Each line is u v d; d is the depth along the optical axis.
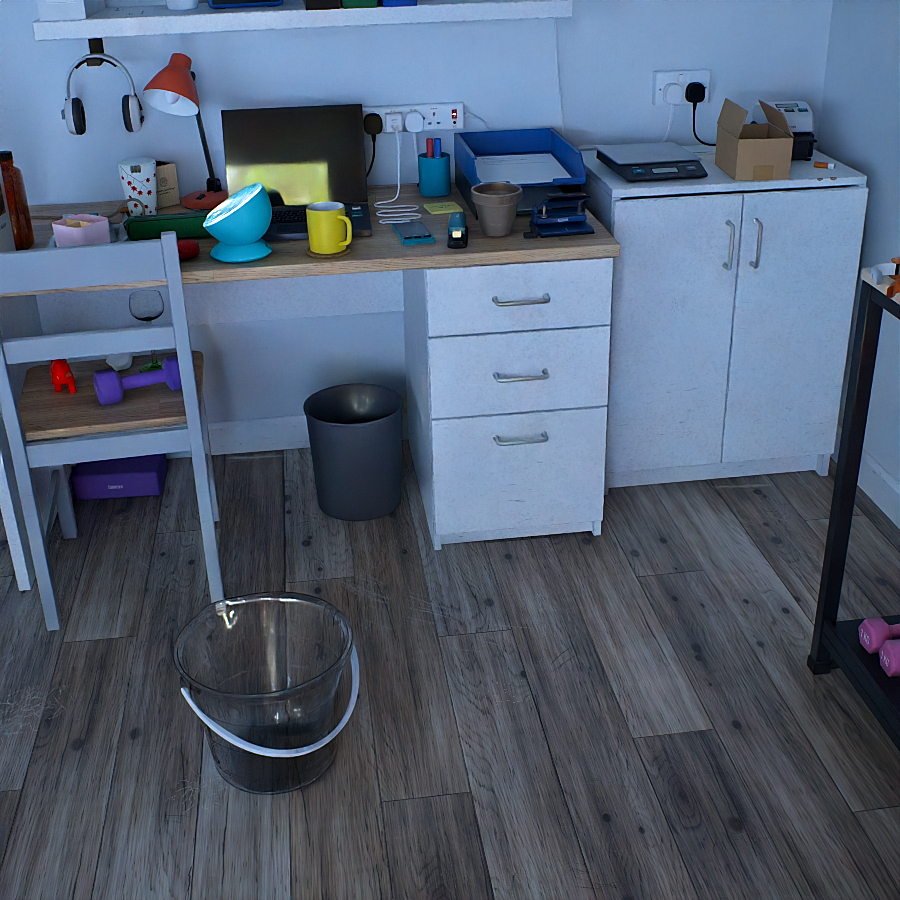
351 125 2.729
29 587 2.669
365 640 2.467
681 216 2.686
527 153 2.954
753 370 2.888
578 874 1.874
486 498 2.721
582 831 1.959
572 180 2.660
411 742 2.172
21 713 2.273
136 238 2.561
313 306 3.059
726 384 2.895
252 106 2.892
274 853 1.931
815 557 2.717
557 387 2.619
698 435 2.949
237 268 2.387
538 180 2.676
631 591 2.609
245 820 2.001
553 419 2.653
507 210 2.505
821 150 3.109
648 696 2.276
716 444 2.967
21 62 2.774
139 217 2.560
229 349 3.164
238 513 2.974
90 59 2.593
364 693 2.306
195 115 2.765
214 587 2.565
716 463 2.993
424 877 1.877
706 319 2.809
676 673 2.339
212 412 3.238
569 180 2.659
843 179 2.719
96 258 2.187
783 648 2.404
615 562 2.720
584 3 2.889
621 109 3.019
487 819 1.990
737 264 2.766
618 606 2.557
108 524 2.939
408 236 2.514
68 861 1.923
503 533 2.817
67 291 2.359
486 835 1.956
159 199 2.828
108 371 2.489
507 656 2.404
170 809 2.028
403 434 3.331
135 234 2.556
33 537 2.434
